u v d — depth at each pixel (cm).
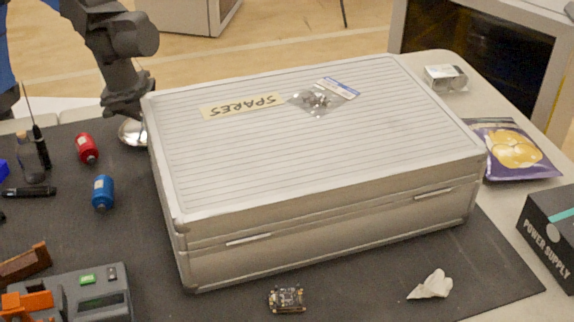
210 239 73.5
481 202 95.5
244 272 80.1
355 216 80.3
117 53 90.2
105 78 94.6
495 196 96.7
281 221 76.0
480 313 78.0
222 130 85.0
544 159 100.0
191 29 293.9
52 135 108.1
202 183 75.8
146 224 90.4
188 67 272.3
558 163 103.7
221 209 72.0
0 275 78.4
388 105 90.4
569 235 79.4
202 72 268.8
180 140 82.9
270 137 83.8
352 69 99.0
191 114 88.1
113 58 92.2
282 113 88.5
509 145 101.5
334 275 83.0
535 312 78.1
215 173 77.5
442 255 85.9
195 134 84.2
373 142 83.1
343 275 83.0
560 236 80.0
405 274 83.1
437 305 78.8
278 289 79.1
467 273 83.2
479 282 81.9
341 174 77.6
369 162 79.7
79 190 96.3
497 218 92.6
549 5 131.4
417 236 89.0
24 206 93.0
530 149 101.2
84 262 84.1
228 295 80.0
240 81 95.6
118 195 95.5
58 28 304.9
